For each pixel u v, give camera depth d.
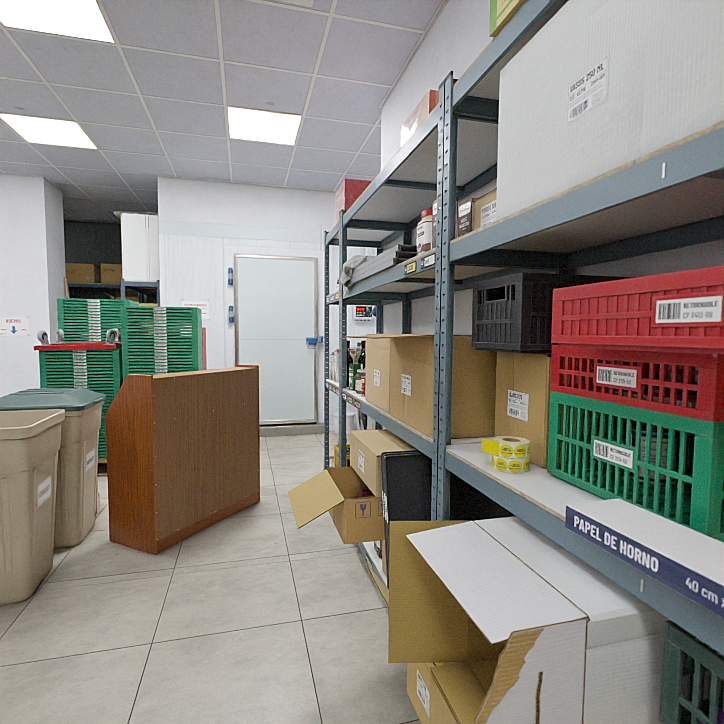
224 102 3.417
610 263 1.327
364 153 4.369
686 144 0.618
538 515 0.940
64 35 2.660
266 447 4.924
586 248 1.379
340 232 2.795
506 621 0.707
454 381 1.481
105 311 4.182
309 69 2.988
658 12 0.675
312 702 1.530
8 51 2.817
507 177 1.066
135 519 2.575
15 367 5.149
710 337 0.627
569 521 0.805
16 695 1.551
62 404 2.490
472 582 0.817
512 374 1.303
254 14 2.474
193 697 1.548
